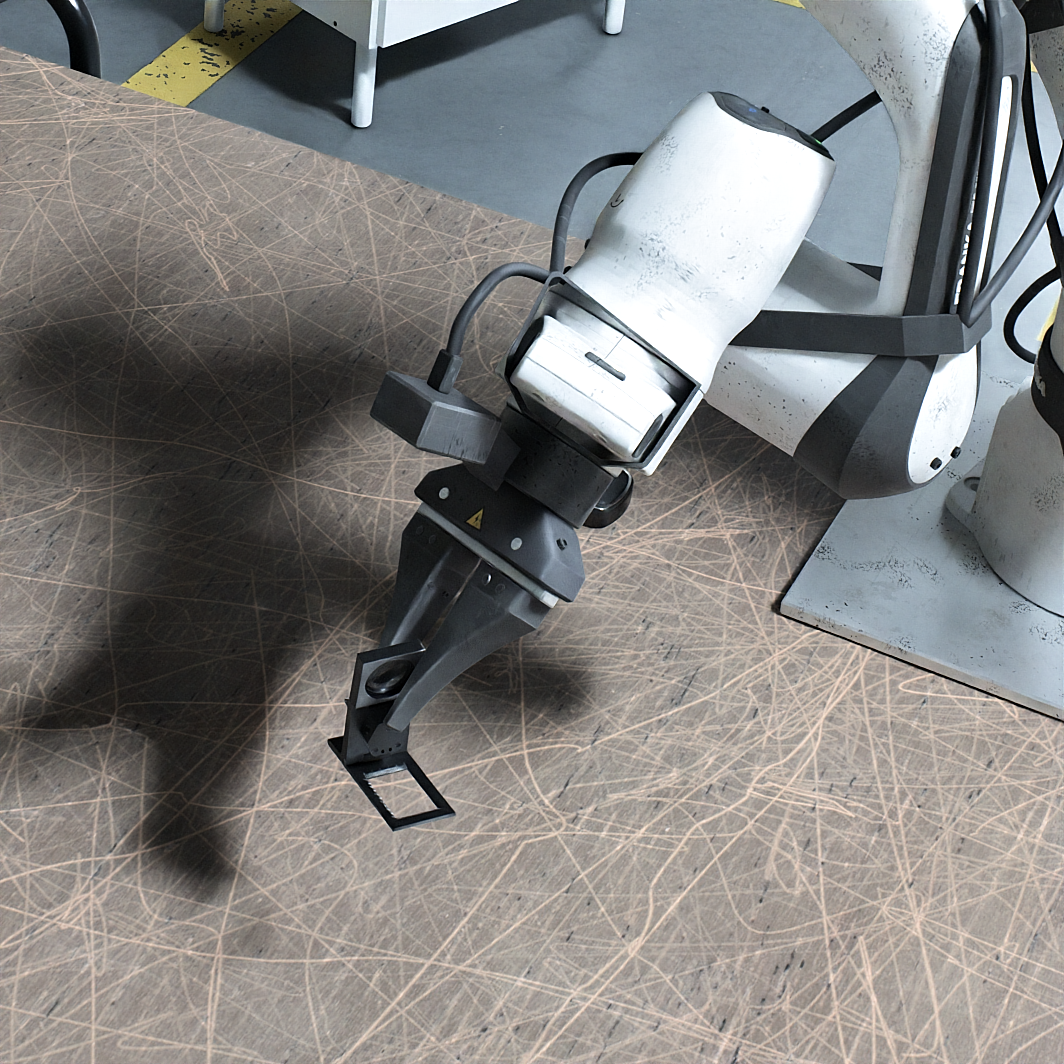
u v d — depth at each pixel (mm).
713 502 1644
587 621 1540
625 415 1183
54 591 1530
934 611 1553
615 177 3479
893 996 1313
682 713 1478
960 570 1587
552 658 1510
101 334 1754
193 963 1300
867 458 1268
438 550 1267
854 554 1594
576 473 1240
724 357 1305
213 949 1309
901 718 1487
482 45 3767
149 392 1702
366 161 3470
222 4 3723
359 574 1562
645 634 1533
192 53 3685
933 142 1227
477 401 1718
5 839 1362
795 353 1284
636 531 1614
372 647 1508
